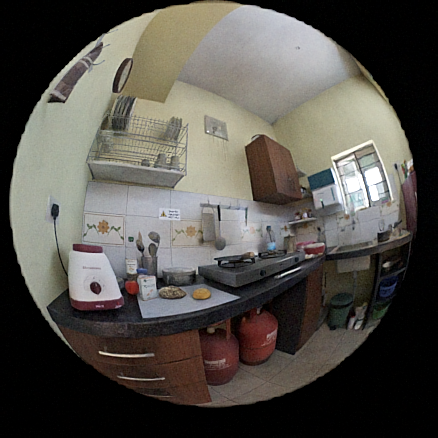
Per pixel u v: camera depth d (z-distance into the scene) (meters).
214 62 1.151
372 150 0.951
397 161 0.547
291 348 0.635
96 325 0.198
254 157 1.483
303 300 0.727
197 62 1.137
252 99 1.743
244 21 0.532
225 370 0.436
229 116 1.656
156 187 0.992
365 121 0.868
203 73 1.308
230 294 0.538
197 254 1.031
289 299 0.820
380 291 0.442
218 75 1.349
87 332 0.168
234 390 0.320
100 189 0.770
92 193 0.734
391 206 0.688
